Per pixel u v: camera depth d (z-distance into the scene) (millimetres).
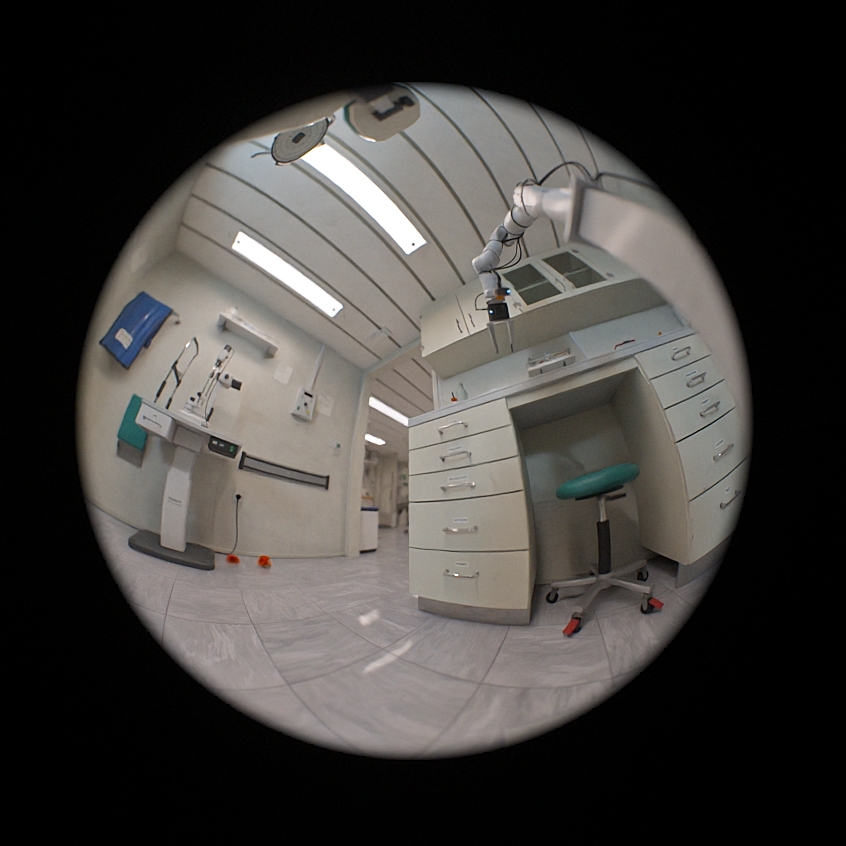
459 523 599
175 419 470
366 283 1342
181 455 532
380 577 974
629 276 469
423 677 190
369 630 401
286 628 298
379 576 991
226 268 855
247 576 542
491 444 641
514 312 939
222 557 607
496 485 577
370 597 675
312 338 1812
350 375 2178
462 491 641
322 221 804
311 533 1281
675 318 380
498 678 148
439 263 1195
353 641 326
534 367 973
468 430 716
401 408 3259
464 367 1362
